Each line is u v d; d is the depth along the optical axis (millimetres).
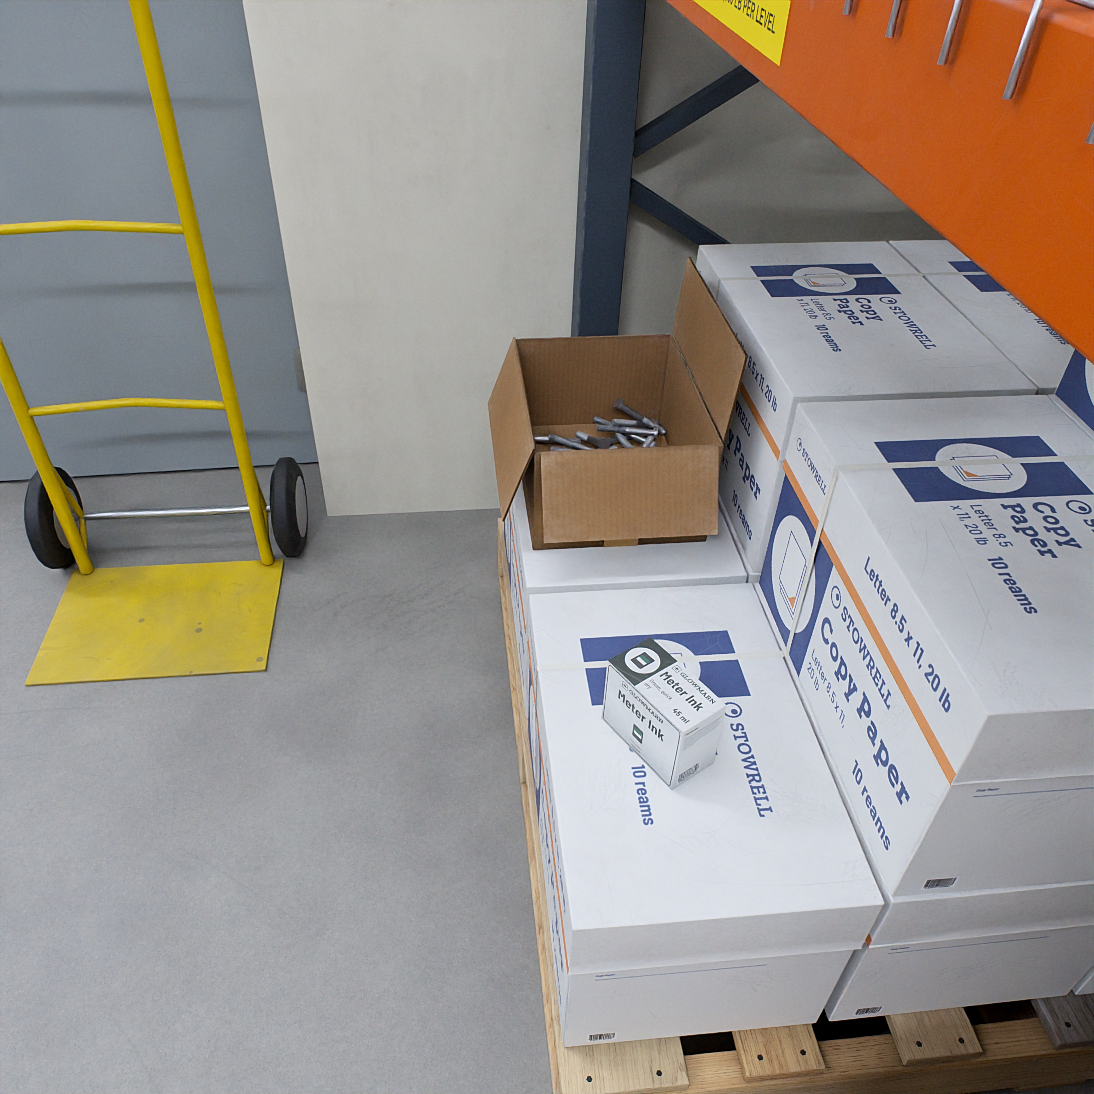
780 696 1043
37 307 1766
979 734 690
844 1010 1011
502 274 1637
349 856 1328
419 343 1708
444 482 1921
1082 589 785
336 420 1796
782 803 931
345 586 1776
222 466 2056
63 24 1475
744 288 1252
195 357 1878
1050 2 375
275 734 1496
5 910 1253
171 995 1171
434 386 1770
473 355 1736
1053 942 956
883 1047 1025
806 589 1026
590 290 1572
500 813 1390
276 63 1382
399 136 1468
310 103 1422
